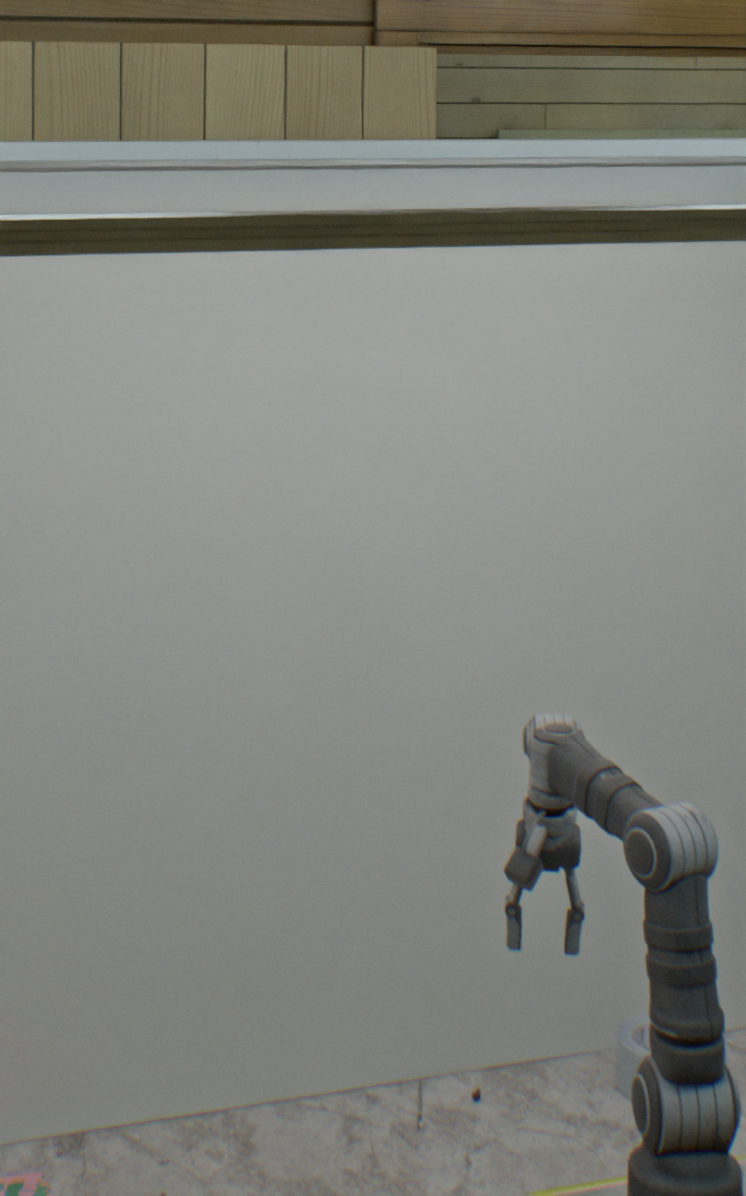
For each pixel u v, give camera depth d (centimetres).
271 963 219.3
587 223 120.9
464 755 225.7
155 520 213.8
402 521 222.5
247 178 215.9
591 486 229.6
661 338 231.8
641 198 230.5
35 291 209.1
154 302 213.1
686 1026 162.3
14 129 226.4
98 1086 213.7
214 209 214.8
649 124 719.9
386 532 222.0
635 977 233.1
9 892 210.1
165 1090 216.0
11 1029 210.6
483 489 225.4
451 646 224.8
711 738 235.3
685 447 233.1
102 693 212.6
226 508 216.2
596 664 230.4
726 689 235.7
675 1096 162.1
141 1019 215.0
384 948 223.4
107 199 211.2
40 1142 211.3
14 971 210.5
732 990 237.2
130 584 213.2
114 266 211.7
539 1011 229.5
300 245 114.9
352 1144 211.4
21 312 208.7
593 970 231.4
